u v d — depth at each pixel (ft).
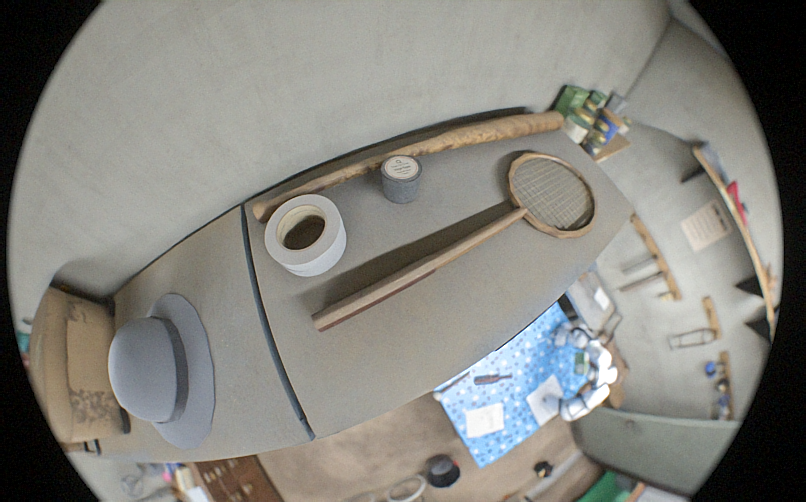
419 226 1.139
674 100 1.226
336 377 0.830
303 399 0.781
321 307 0.961
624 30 0.791
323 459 4.926
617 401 3.958
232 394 0.756
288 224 1.036
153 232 0.944
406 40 0.841
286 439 0.689
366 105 1.149
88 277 0.650
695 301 1.863
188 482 1.922
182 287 0.976
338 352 0.877
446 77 1.163
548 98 1.700
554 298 0.965
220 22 0.381
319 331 0.854
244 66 0.614
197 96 0.587
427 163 1.339
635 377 3.683
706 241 1.503
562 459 4.395
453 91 1.295
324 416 0.753
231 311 0.936
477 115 1.616
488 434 3.633
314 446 5.124
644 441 1.839
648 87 1.585
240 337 0.883
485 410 3.898
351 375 0.837
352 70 0.904
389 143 1.426
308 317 0.940
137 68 0.283
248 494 3.010
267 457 4.732
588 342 3.182
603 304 4.363
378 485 4.552
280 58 0.674
